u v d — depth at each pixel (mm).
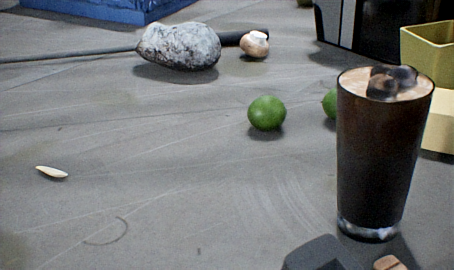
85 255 524
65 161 673
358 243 530
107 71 920
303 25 1111
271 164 657
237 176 636
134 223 564
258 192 607
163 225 560
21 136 730
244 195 603
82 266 511
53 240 544
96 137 724
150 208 586
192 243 535
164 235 546
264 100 709
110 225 562
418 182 618
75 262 516
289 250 523
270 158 669
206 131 732
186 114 777
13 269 510
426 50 754
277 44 1018
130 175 642
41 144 710
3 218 577
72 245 537
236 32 1011
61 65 944
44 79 895
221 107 794
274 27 1104
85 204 595
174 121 759
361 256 514
